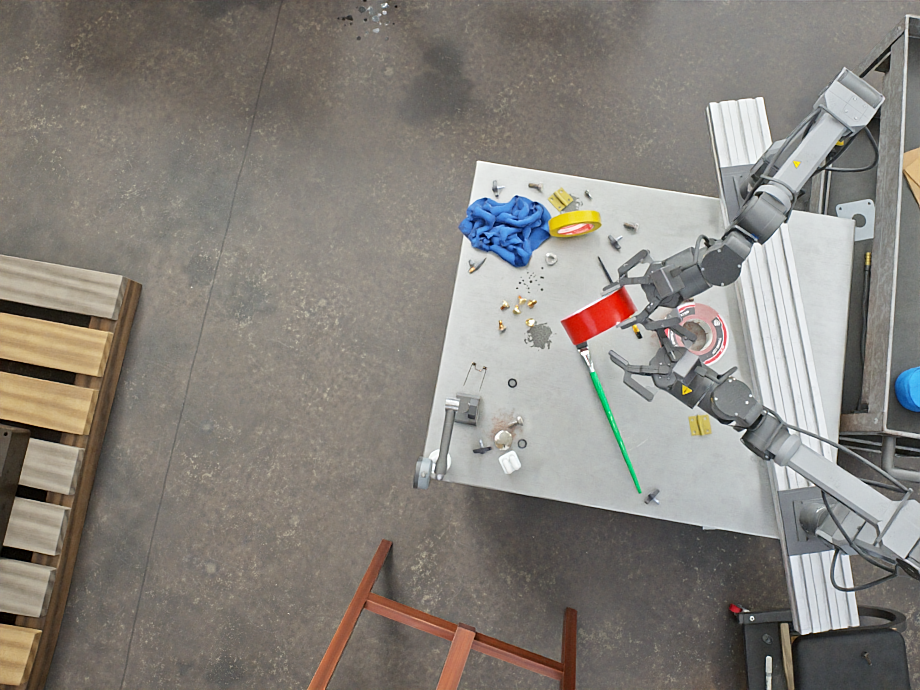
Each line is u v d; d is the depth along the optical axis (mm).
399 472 2344
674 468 1513
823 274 1592
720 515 1496
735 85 2600
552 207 1618
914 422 1504
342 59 2612
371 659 2240
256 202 2511
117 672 2226
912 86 1644
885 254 1546
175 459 2349
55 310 2438
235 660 2236
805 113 2581
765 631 2180
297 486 2335
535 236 1604
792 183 1123
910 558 1029
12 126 2561
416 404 2385
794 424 1498
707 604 2274
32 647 2118
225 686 2221
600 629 2259
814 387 1506
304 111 2574
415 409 2382
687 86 2598
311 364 2408
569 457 1516
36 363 2267
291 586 2279
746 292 1542
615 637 2255
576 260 1596
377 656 2242
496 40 2629
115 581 2277
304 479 2340
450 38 2629
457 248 2484
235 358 2411
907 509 1051
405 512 2322
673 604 2274
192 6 2649
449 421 1314
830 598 1428
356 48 2620
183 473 2341
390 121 2569
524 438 1523
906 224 1583
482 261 1587
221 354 2413
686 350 1155
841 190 2024
